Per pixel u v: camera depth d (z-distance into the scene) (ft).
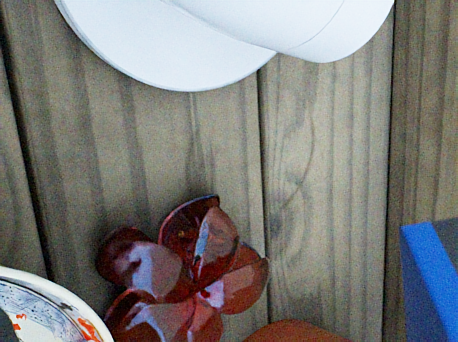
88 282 0.966
